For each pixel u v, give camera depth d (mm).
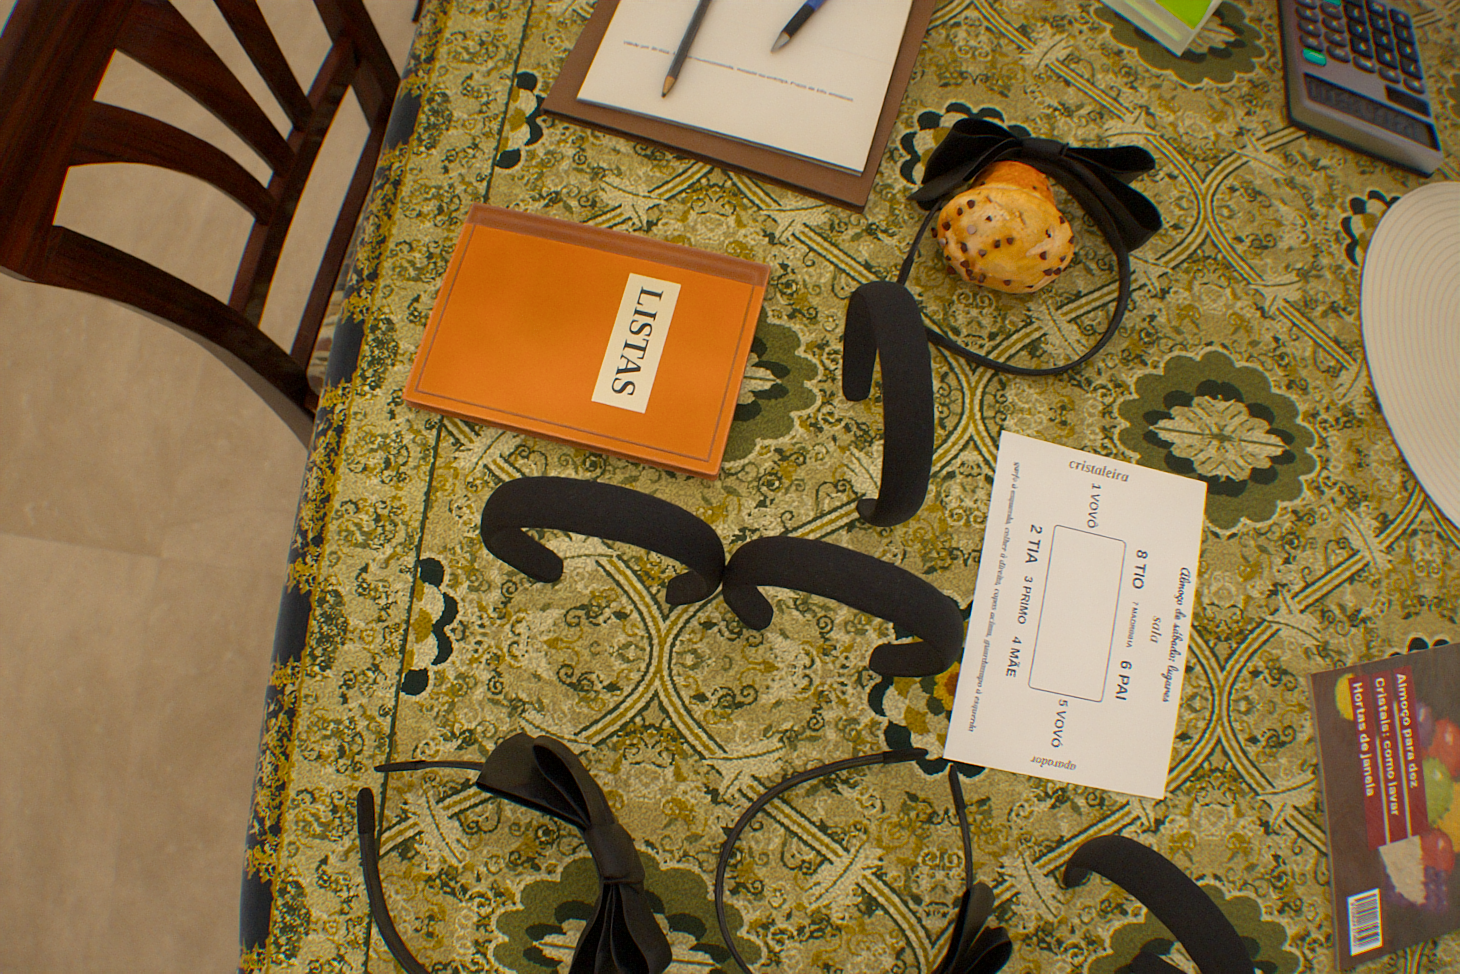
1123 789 663
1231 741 671
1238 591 697
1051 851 655
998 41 807
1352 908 634
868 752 671
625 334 724
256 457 1513
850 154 758
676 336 724
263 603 1460
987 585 696
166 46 793
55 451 1515
